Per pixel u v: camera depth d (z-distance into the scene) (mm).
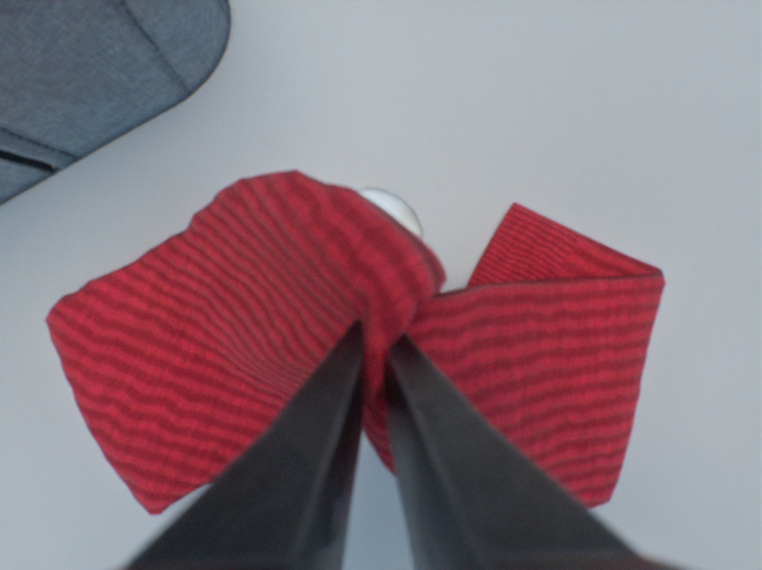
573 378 140
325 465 58
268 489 54
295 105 170
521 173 169
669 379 167
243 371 157
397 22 169
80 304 155
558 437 140
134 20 122
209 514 51
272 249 118
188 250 148
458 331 115
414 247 93
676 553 167
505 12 169
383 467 168
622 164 168
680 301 168
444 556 57
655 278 148
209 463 157
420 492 67
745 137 168
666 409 167
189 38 145
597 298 141
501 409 125
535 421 134
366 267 91
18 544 170
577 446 143
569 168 168
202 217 138
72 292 170
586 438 144
